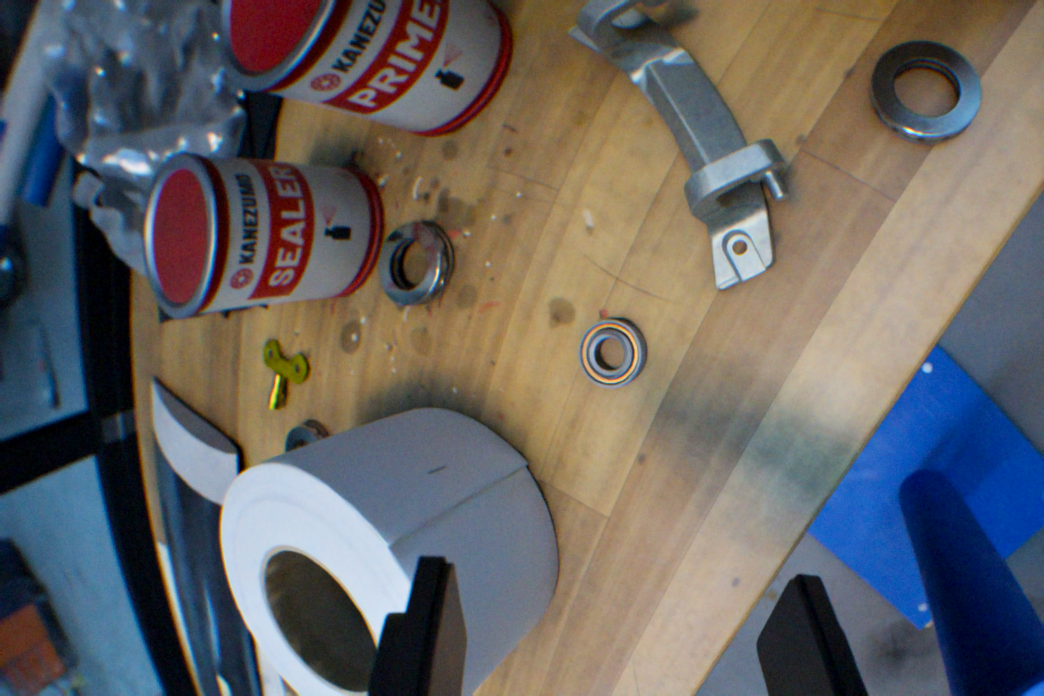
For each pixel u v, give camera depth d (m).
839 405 0.208
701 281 0.188
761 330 0.196
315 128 0.149
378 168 0.165
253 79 0.071
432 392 0.233
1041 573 1.119
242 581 0.189
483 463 0.220
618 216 0.176
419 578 0.091
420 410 0.229
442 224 0.183
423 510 0.180
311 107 0.141
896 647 1.307
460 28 0.103
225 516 0.170
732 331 0.198
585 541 0.268
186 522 0.294
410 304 0.196
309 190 0.136
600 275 0.192
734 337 0.200
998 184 0.144
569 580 0.283
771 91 0.139
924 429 0.991
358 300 0.207
